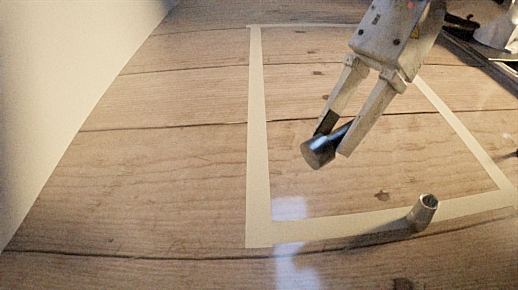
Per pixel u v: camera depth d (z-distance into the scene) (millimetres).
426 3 224
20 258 291
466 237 307
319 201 370
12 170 326
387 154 436
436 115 517
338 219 346
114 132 495
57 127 435
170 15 1102
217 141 470
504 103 553
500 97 574
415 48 240
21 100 348
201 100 570
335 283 281
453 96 574
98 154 448
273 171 415
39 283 268
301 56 727
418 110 530
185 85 621
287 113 528
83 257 299
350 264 297
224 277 290
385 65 255
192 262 304
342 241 322
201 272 294
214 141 470
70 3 461
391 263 293
